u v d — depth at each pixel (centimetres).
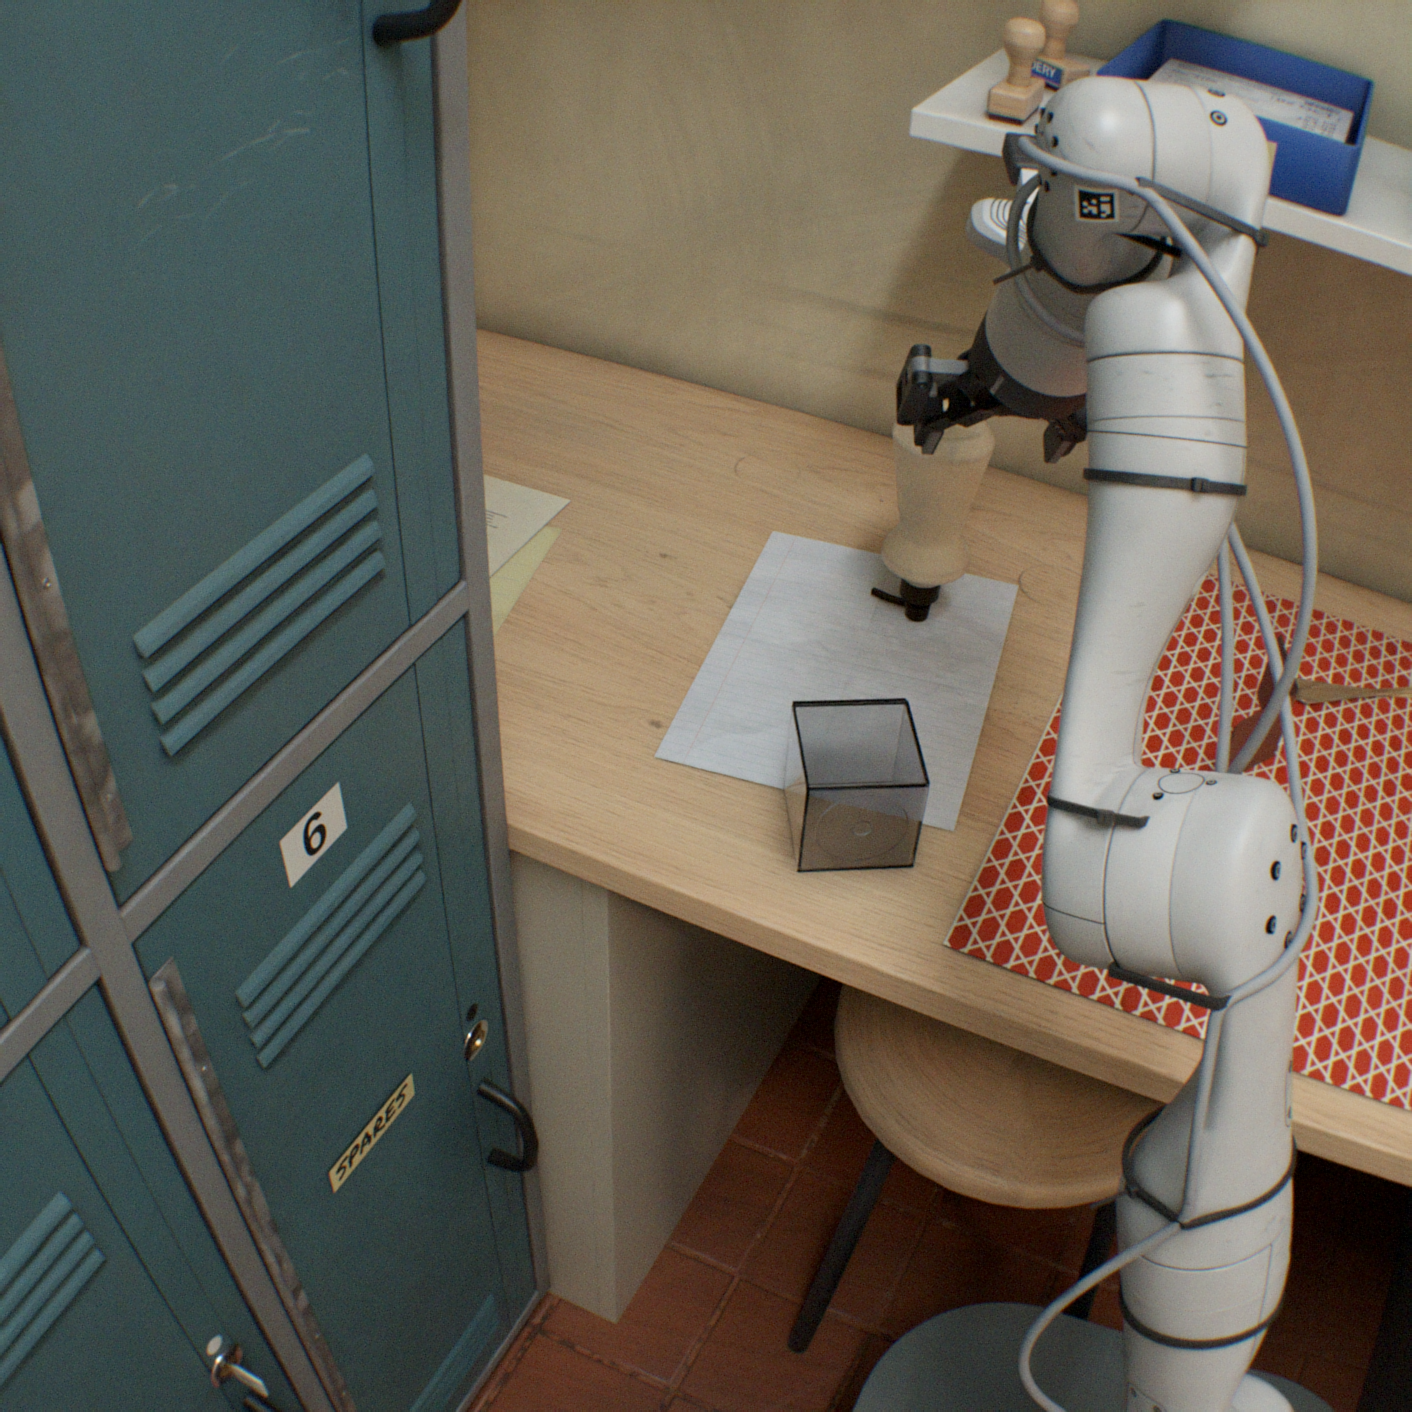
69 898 56.3
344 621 69.8
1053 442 87.3
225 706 62.2
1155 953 58.0
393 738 77.8
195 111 48.3
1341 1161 78.0
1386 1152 75.9
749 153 123.4
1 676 48.8
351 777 75.0
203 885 65.4
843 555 118.6
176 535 56.2
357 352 63.4
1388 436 111.2
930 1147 106.0
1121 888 57.9
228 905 67.9
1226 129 54.9
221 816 65.0
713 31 117.5
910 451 100.3
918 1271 147.9
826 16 112.2
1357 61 93.9
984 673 107.7
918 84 112.5
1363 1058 80.8
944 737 102.0
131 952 61.1
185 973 66.0
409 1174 98.0
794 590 114.6
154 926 62.7
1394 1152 75.7
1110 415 57.7
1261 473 119.1
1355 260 103.9
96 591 52.8
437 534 75.2
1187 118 54.9
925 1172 106.4
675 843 93.3
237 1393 82.7
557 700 103.6
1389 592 119.3
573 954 103.5
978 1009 84.3
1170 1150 62.8
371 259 61.8
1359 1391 133.6
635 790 96.9
